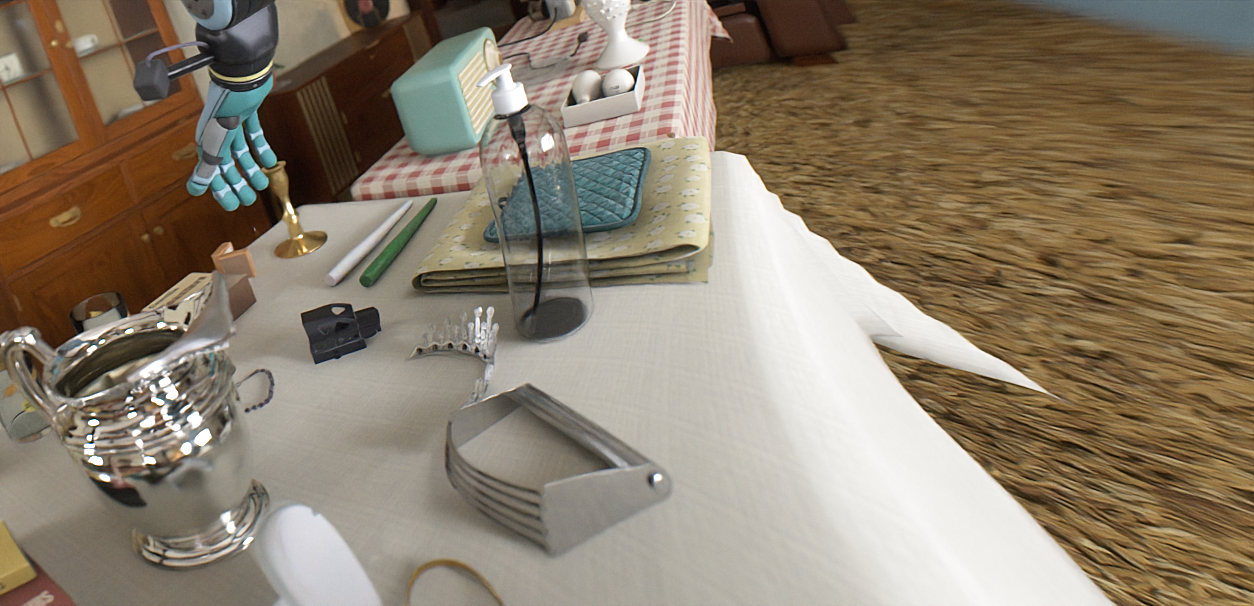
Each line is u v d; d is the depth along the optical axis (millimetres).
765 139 1494
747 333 338
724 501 267
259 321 751
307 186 2744
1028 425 820
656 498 271
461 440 371
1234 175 1154
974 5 1874
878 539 255
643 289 418
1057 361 886
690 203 440
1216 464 795
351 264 772
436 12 8095
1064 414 831
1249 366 887
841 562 248
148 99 498
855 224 1130
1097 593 364
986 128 1323
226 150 591
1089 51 1541
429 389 465
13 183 1996
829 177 1271
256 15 522
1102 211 1101
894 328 498
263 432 515
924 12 1899
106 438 365
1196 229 1059
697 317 362
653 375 336
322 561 289
